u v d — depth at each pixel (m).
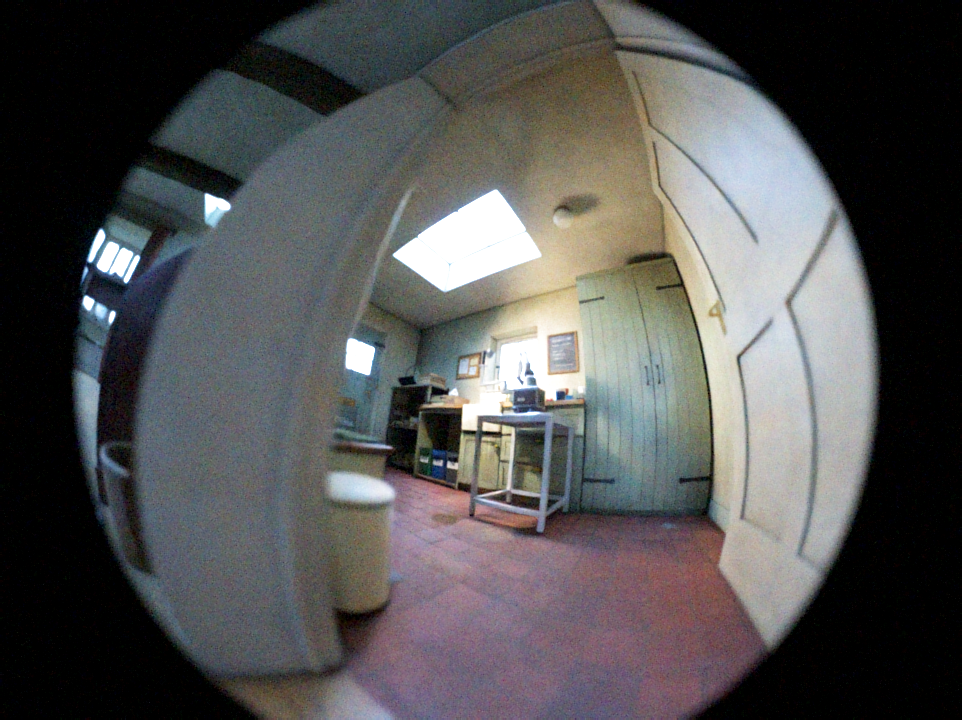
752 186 0.164
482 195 1.607
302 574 0.216
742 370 0.483
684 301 1.382
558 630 0.366
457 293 3.073
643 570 0.583
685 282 1.364
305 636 0.157
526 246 2.399
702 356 1.275
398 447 3.599
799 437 0.162
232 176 1.003
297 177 0.246
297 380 0.270
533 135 1.033
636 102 0.423
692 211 0.575
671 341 1.414
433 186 1.532
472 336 3.428
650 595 0.414
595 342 1.815
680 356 1.348
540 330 2.769
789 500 0.146
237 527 0.163
